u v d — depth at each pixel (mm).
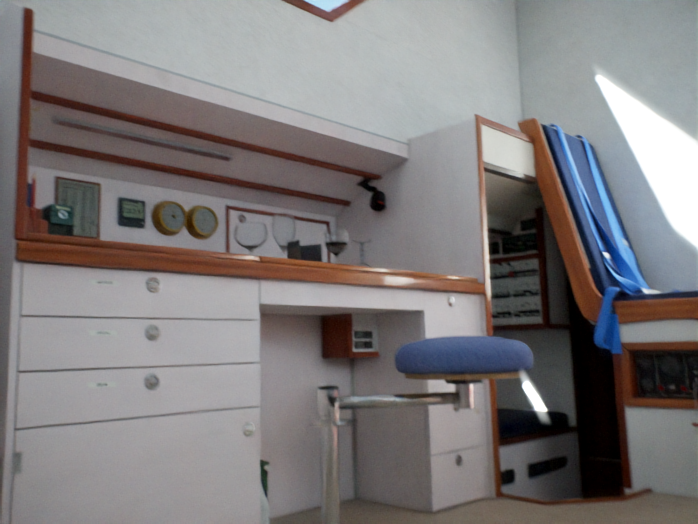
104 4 2092
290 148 2756
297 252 2208
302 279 2031
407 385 2500
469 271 2771
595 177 3308
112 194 2567
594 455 3401
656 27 3323
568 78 3645
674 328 2637
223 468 1796
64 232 1793
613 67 3466
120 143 2423
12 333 1466
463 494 2501
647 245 3268
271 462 2381
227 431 1818
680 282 3145
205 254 1829
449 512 2380
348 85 2836
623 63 3429
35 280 1513
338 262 3354
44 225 1572
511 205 3344
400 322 2549
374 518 2320
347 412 2667
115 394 1612
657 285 3220
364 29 2951
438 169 2934
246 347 1893
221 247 2887
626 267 3006
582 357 3486
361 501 2585
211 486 1764
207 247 2838
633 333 2750
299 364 2523
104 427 1584
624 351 2758
